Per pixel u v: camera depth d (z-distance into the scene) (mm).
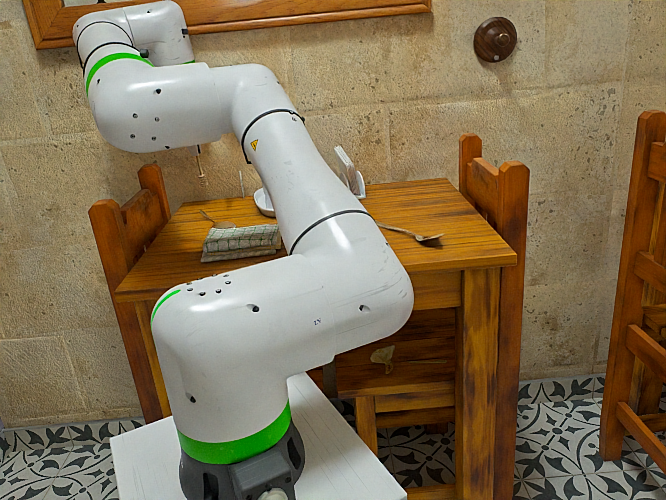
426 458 1502
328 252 629
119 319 1032
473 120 1349
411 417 1503
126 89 752
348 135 1354
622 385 1341
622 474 1390
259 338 545
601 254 1500
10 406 1629
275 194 726
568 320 1576
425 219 1097
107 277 998
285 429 616
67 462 1615
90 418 1657
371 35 1267
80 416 1653
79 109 1310
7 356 1563
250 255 985
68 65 1272
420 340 1250
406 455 1519
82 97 1300
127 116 750
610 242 1486
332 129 1347
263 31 1257
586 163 1399
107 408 1646
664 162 1075
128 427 1659
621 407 1340
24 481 1558
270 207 1218
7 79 1279
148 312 940
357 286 598
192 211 1298
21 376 1590
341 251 626
